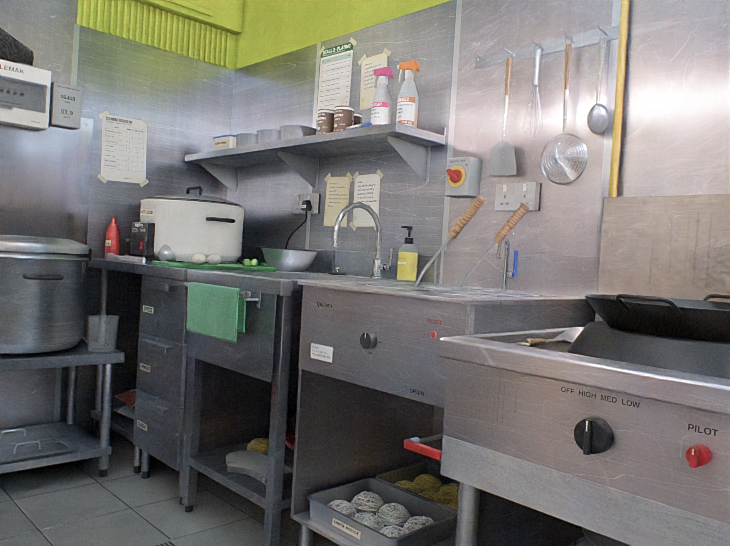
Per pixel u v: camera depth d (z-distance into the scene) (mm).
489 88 2105
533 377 1110
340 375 1649
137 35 2888
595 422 1000
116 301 2905
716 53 1600
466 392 1214
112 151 2850
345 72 2629
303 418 1802
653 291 1581
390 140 2151
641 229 1607
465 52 2182
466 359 1176
